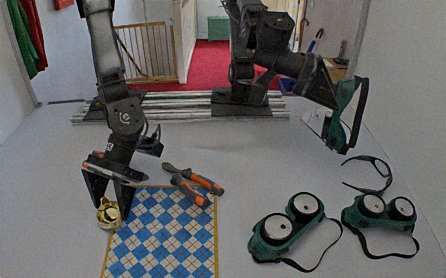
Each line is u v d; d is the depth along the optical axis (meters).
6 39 0.624
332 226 0.470
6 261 0.354
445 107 0.408
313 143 0.684
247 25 0.495
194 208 0.505
